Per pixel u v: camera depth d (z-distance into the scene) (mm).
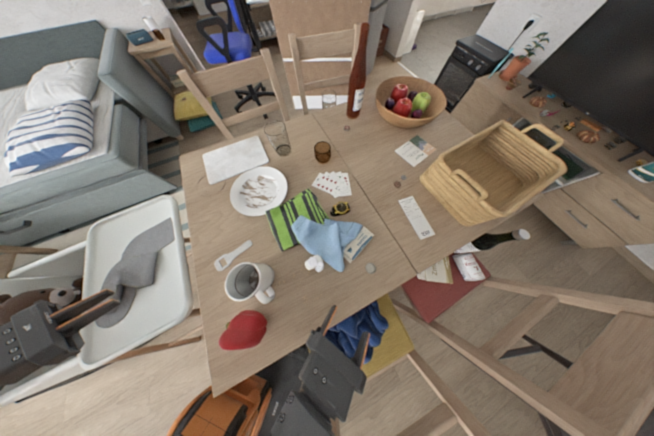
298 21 1145
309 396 208
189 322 977
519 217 1275
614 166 867
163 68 1627
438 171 441
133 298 388
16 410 809
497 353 414
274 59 2211
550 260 1142
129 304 383
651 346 293
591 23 828
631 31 751
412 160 557
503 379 356
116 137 1007
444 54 2297
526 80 1191
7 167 895
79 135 905
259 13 2150
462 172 370
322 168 541
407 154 568
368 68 1961
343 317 369
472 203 400
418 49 2349
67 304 394
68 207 1043
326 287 394
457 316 1001
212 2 1206
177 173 1420
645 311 335
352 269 412
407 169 542
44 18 1141
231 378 325
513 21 1159
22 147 808
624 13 748
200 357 910
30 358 205
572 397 287
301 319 367
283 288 393
